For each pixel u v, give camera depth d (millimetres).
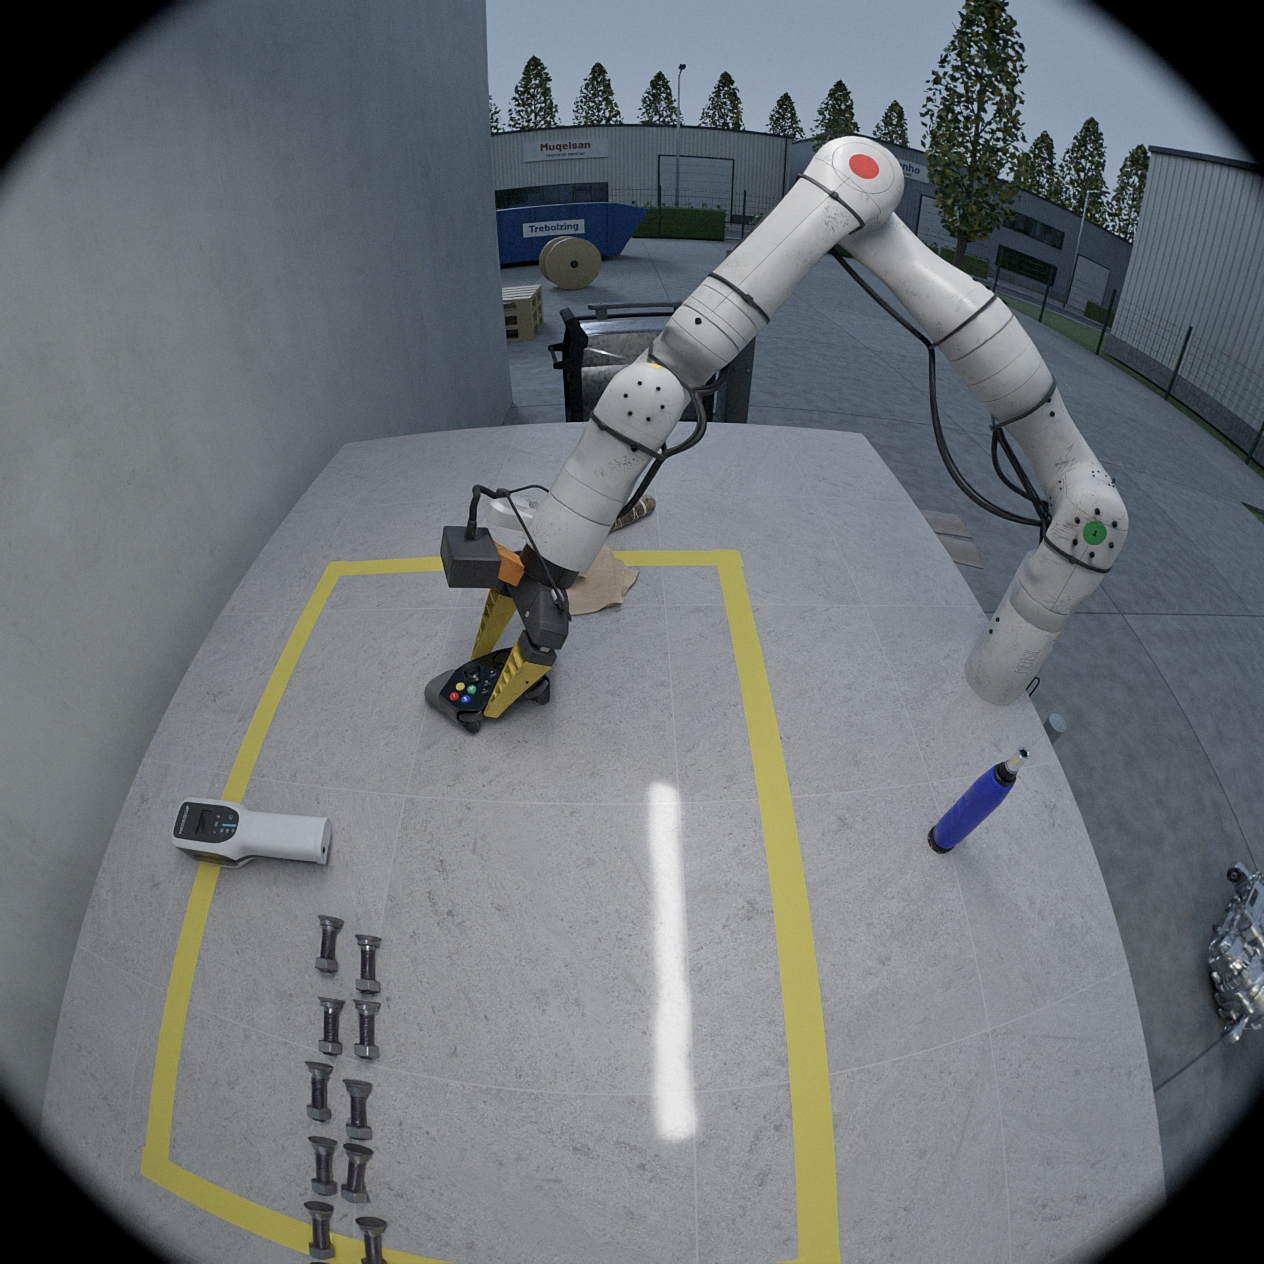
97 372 430
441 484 978
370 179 1073
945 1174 241
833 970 405
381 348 1404
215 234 585
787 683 643
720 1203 256
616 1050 363
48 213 238
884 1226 216
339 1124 284
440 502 932
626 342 2027
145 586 601
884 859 479
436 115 1365
